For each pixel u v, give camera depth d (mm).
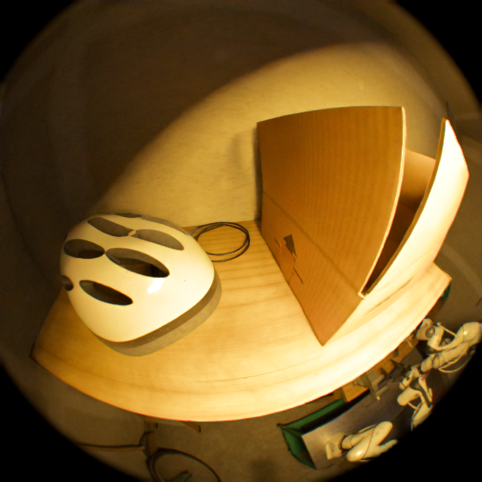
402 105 296
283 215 242
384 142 59
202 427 701
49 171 268
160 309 131
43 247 369
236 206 417
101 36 129
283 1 142
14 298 191
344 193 106
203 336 174
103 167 313
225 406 97
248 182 391
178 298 142
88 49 137
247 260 299
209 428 697
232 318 198
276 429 655
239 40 221
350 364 115
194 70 250
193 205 399
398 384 328
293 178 184
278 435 585
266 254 312
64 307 169
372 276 222
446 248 824
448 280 138
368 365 104
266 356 148
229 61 248
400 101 289
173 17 159
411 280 144
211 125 317
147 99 264
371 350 120
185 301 146
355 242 103
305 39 217
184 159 344
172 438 521
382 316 156
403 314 142
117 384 97
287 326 181
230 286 247
